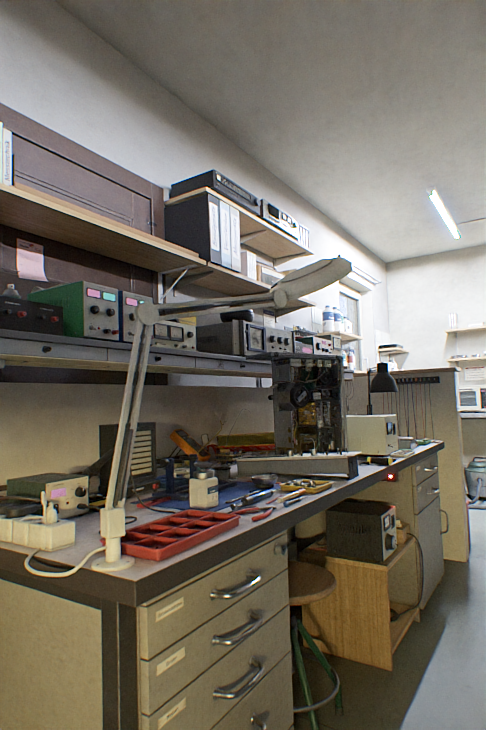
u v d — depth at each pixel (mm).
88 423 1821
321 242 4090
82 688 839
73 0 1910
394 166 3366
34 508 993
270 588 1090
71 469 1744
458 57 2302
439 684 1750
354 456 1593
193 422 2353
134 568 764
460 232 4744
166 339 1669
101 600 760
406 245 5125
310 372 1986
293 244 3032
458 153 3214
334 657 1956
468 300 5231
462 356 5081
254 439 2149
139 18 2010
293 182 3563
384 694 1701
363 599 1917
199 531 905
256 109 2660
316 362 2014
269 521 1044
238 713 956
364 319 5250
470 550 3250
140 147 2275
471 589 2597
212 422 2484
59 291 1396
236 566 982
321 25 2078
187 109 2606
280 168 3342
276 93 2527
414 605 2255
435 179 3588
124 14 1987
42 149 1799
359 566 1931
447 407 3117
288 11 1998
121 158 2166
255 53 2233
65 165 1883
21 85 1761
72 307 1362
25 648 934
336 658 1948
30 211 1533
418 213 4242
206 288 2651
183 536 924
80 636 847
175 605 821
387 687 1742
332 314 3789
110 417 1913
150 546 867
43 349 1190
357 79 2437
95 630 826
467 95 2596
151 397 2117
